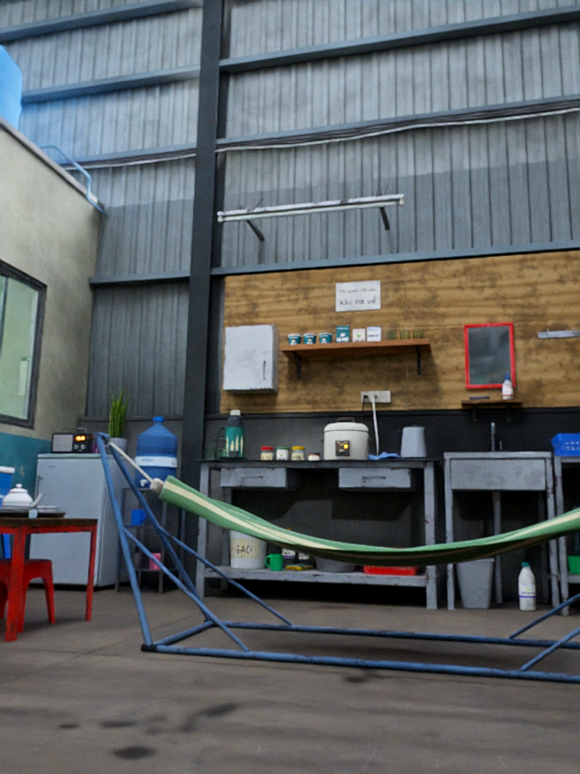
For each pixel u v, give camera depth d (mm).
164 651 2354
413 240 4674
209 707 1708
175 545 4590
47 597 2995
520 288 4335
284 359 4643
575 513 2296
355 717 1646
